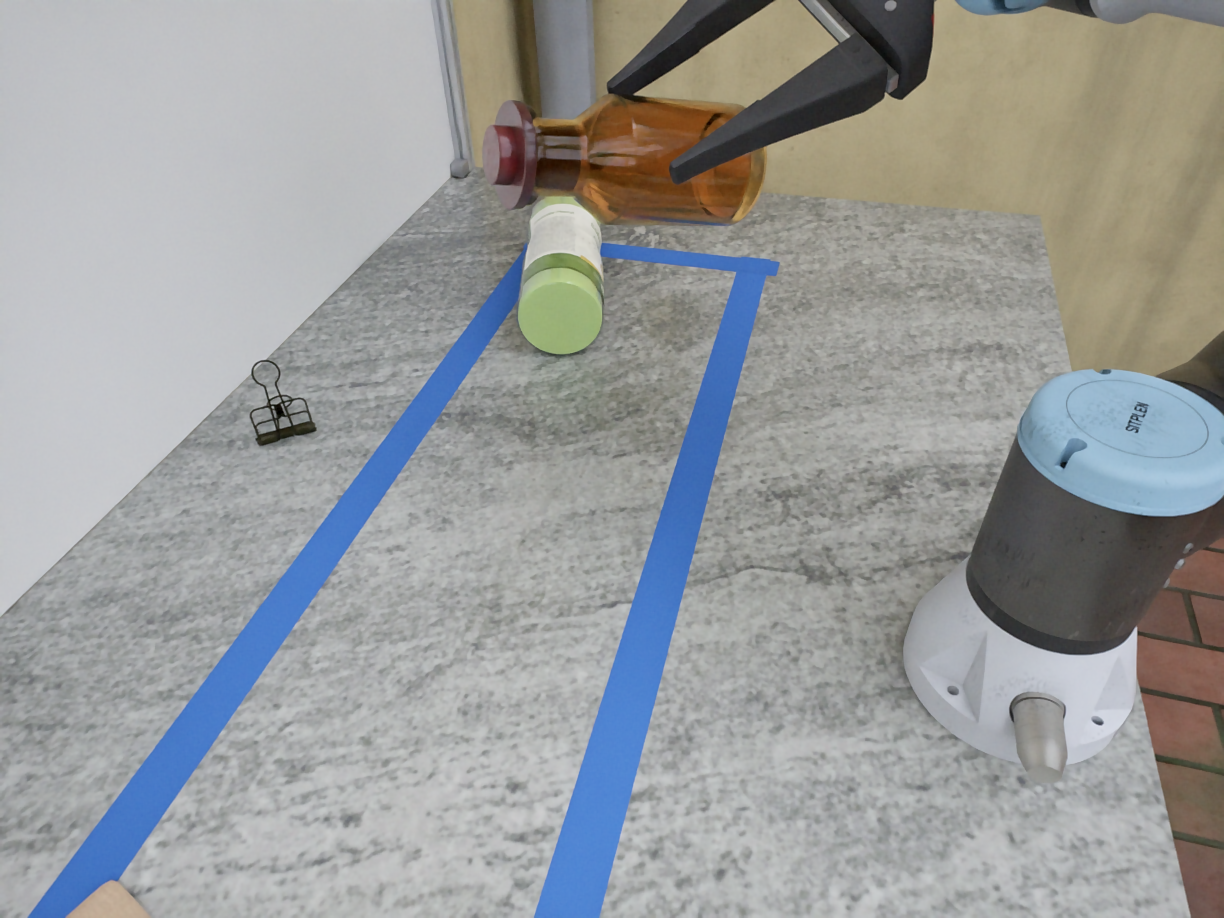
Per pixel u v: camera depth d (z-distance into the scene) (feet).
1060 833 1.514
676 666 1.793
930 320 2.773
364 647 1.852
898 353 2.638
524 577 1.990
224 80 2.341
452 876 1.482
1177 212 4.523
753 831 1.527
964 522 2.088
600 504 2.167
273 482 2.262
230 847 1.532
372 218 3.174
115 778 1.639
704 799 1.574
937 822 1.532
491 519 2.137
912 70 1.428
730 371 2.589
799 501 2.157
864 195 4.903
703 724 1.689
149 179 2.146
